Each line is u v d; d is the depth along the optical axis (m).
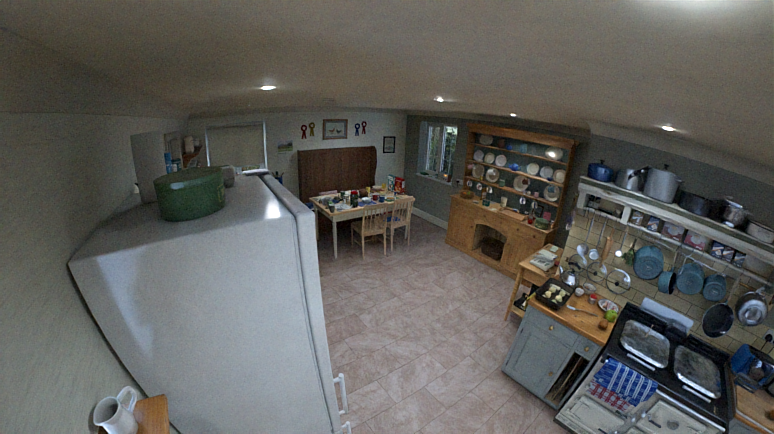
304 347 0.787
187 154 2.453
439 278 3.685
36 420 0.134
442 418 1.772
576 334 1.513
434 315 2.965
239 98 1.863
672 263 1.301
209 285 0.546
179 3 0.233
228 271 0.567
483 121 4.087
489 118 3.963
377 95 2.113
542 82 0.769
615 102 0.753
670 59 0.261
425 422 1.741
